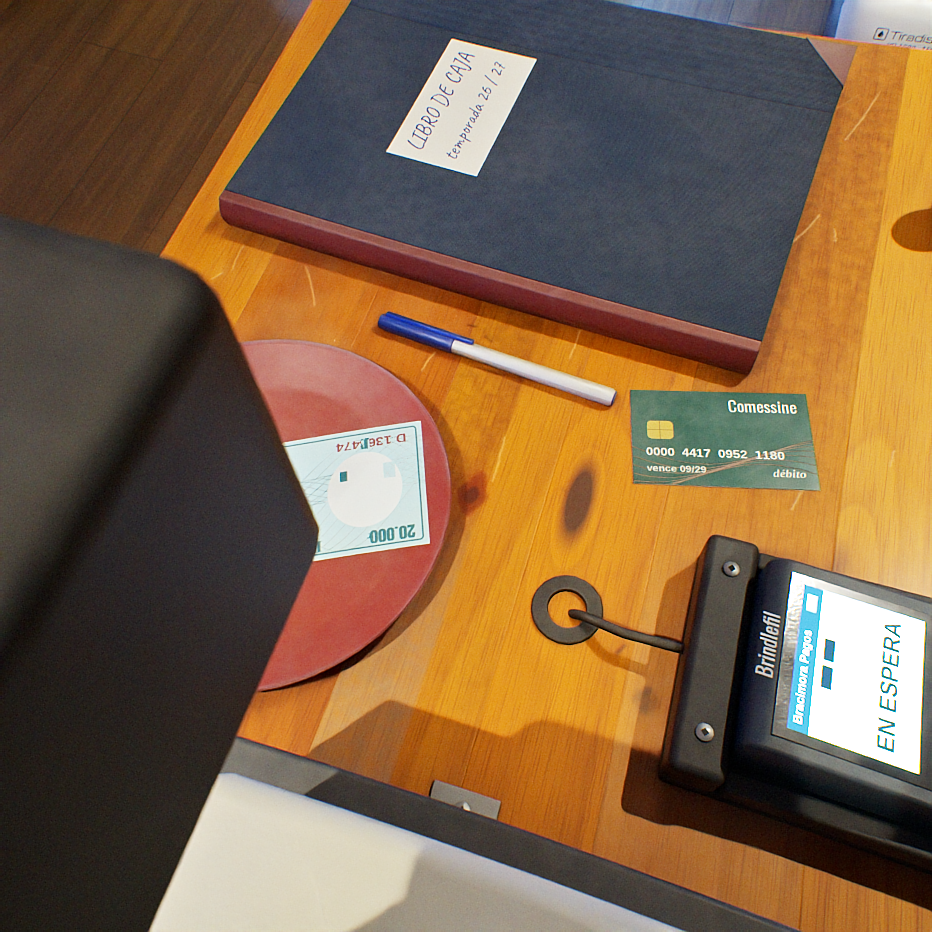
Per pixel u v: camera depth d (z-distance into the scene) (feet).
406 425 1.384
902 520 1.340
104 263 0.227
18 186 5.839
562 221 1.560
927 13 5.455
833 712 1.057
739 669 1.139
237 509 0.275
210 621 0.277
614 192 1.590
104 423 0.207
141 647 0.239
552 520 1.350
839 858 1.121
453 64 1.763
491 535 1.340
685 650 1.168
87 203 5.766
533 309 1.512
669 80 1.726
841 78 1.692
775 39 1.739
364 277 1.597
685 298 1.469
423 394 1.470
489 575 1.308
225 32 6.563
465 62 1.765
